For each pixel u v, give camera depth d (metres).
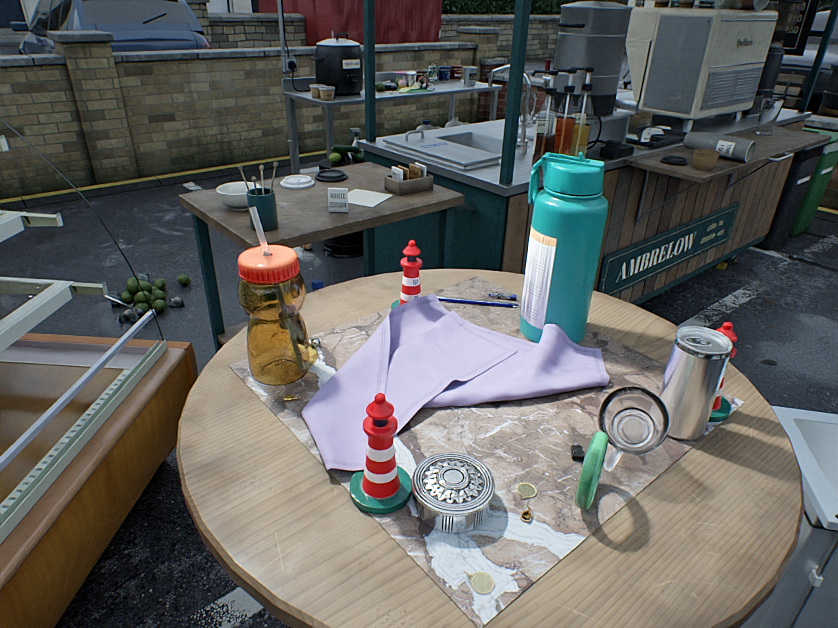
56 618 1.287
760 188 3.203
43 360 1.691
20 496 1.175
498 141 2.429
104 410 1.421
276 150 5.660
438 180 2.060
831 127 4.422
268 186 1.643
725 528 0.505
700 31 2.495
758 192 3.207
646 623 0.426
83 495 1.280
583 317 0.753
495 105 4.523
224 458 0.568
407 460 0.570
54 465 1.249
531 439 0.601
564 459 0.576
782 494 0.542
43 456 1.342
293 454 0.575
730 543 0.491
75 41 4.228
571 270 0.708
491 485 0.505
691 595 0.447
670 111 2.698
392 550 0.477
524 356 0.737
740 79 2.756
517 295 0.896
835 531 0.911
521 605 0.436
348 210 1.456
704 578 0.460
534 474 0.556
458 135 2.499
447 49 6.522
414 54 6.263
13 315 1.444
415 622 0.422
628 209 2.352
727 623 0.430
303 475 0.550
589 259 0.707
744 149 2.122
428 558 0.470
